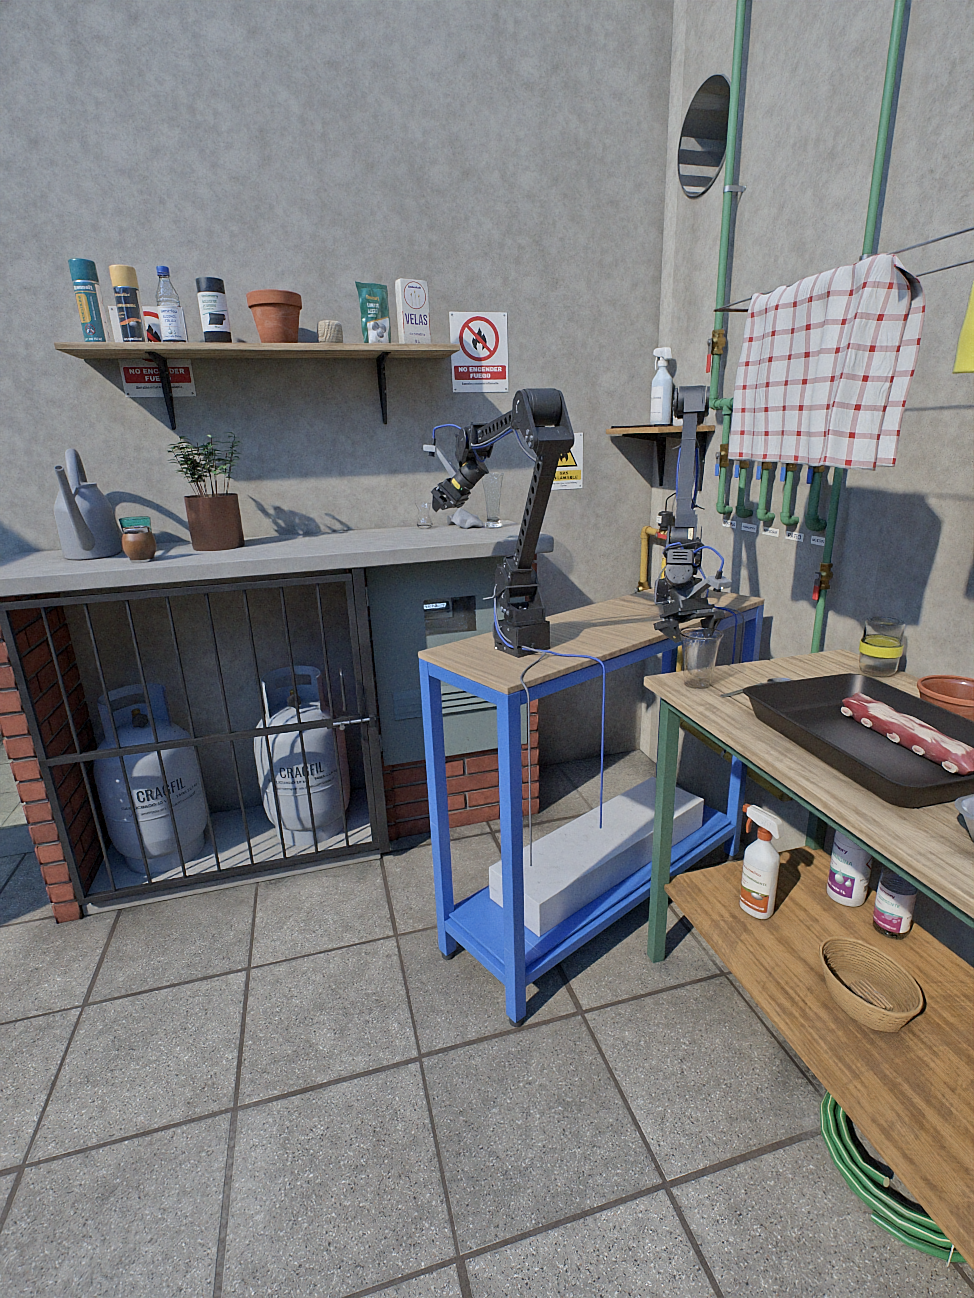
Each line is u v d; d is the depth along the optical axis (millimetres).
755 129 1784
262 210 1927
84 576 1670
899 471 1473
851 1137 1291
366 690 1974
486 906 1738
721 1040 1502
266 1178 1251
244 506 2151
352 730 2487
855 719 1247
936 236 1329
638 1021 1557
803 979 1355
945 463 1366
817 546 1738
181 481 2078
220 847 2213
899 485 1477
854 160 1495
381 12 1867
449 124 1993
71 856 1876
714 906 1570
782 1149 1272
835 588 1694
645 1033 1526
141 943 1853
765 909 1510
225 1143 1316
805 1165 1244
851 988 1323
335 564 1834
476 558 2062
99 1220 1192
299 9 1815
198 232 1901
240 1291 1085
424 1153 1285
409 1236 1153
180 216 1878
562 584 2549
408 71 1926
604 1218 1170
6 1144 1327
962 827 921
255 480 2137
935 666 1442
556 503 2444
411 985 1681
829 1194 1195
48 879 1893
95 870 2100
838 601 1689
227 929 1896
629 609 1799
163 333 1838
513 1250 1128
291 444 2135
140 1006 1644
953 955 1404
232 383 2037
